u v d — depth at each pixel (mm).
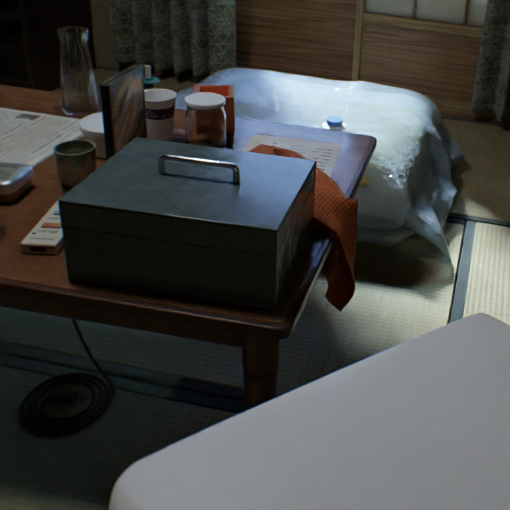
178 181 1085
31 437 1267
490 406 687
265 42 3164
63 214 1009
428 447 632
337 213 1282
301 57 3164
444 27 2864
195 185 1078
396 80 3004
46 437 1270
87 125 1429
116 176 1081
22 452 1236
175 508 556
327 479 591
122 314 1070
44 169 1379
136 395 1383
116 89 1295
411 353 749
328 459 610
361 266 1877
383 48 2956
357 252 1940
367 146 1630
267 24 3128
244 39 3175
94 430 1295
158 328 1071
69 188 1318
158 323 1067
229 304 1040
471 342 776
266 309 1037
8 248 1120
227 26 2910
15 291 1040
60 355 1465
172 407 1363
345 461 609
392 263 1905
